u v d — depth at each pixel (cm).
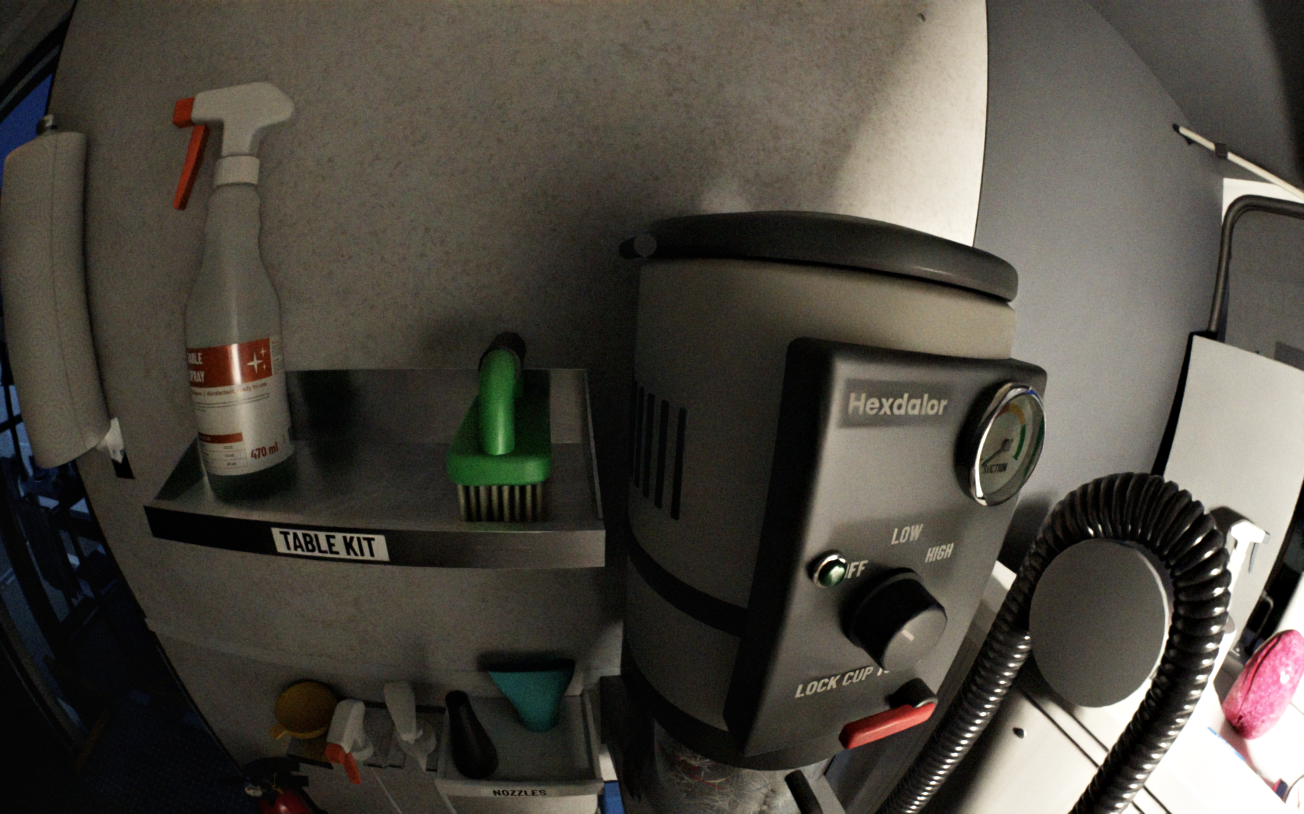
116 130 16.9
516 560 22.8
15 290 10.4
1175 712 10.2
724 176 32.4
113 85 14.5
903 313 15.0
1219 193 45.0
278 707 37.2
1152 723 11.4
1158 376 56.4
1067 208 38.9
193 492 21.6
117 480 28.7
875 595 16.5
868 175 34.1
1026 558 23.7
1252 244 131.3
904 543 16.7
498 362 23.5
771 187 33.3
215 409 20.3
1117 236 42.1
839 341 15.6
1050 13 28.7
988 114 33.3
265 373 22.7
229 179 18.6
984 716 24.5
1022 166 36.0
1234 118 25.4
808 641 17.1
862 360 14.1
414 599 41.5
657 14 26.5
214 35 17.7
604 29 26.4
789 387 16.2
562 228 31.7
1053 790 19.6
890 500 15.9
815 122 31.7
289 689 40.0
